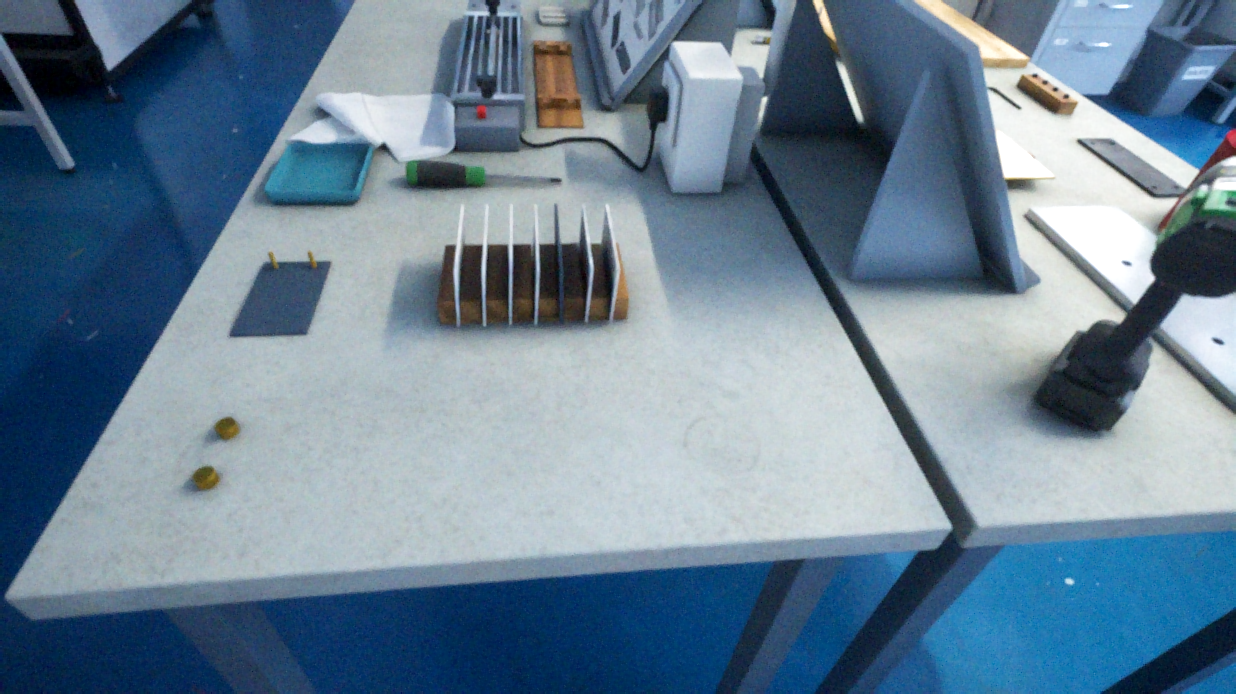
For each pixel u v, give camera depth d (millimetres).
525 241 784
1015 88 1248
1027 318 731
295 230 771
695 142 836
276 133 2739
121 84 2982
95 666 1205
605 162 941
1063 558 1486
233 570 465
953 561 640
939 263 762
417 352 635
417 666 1233
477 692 1206
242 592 473
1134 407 638
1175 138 3238
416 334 653
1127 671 1310
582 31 1347
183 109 2843
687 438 576
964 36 570
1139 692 1064
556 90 1109
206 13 3670
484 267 628
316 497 511
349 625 1281
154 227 2202
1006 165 960
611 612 1329
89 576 456
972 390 642
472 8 1273
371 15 1337
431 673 1225
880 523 524
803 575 622
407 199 836
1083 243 831
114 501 499
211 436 548
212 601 476
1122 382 575
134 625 1260
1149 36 3341
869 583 1411
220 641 582
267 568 467
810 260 826
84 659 1212
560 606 1332
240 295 680
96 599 457
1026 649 1328
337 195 805
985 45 1370
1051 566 1469
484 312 648
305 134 934
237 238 753
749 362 652
